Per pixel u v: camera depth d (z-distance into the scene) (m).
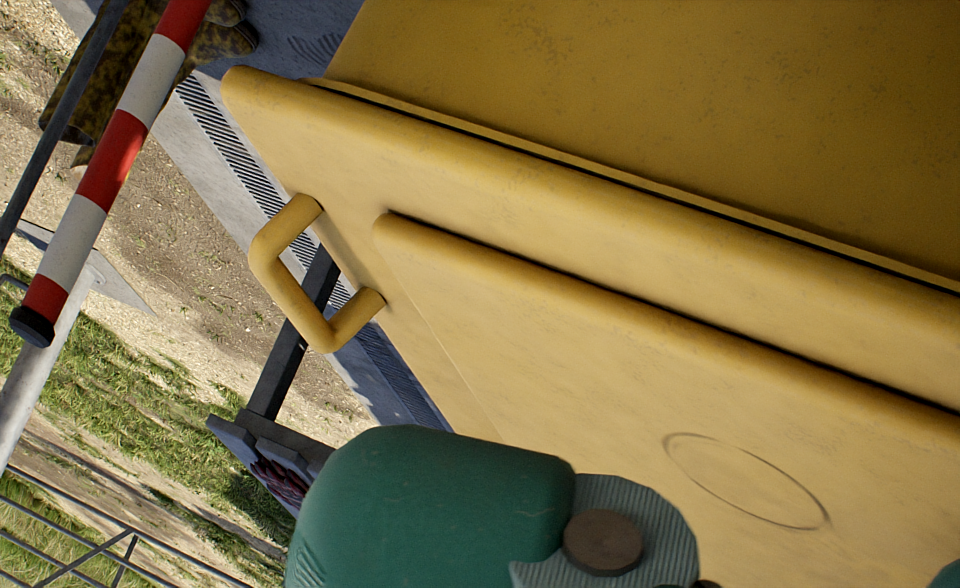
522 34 0.895
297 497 2.995
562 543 0.128
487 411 1.085
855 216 0.797
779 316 0.802
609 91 0.865
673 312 0.860
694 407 0.899
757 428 0.880
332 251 1.036
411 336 1.101
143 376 7.015
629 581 0.126
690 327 0.847
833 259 0.772
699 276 0.809
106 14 3.387
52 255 2.199
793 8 0.854
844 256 0.777
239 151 4.399
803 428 0.849
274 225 0.973
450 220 0.902
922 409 0.795
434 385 1.167
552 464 0.132
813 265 0.771
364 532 0.128
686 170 0.834
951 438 0.786
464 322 0.963
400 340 1.119
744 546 1.063
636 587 0.125
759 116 0.834
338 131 0.884
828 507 0.928
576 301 0.872
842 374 0.817
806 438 0.858
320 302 3.084
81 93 3.359
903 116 0.811
